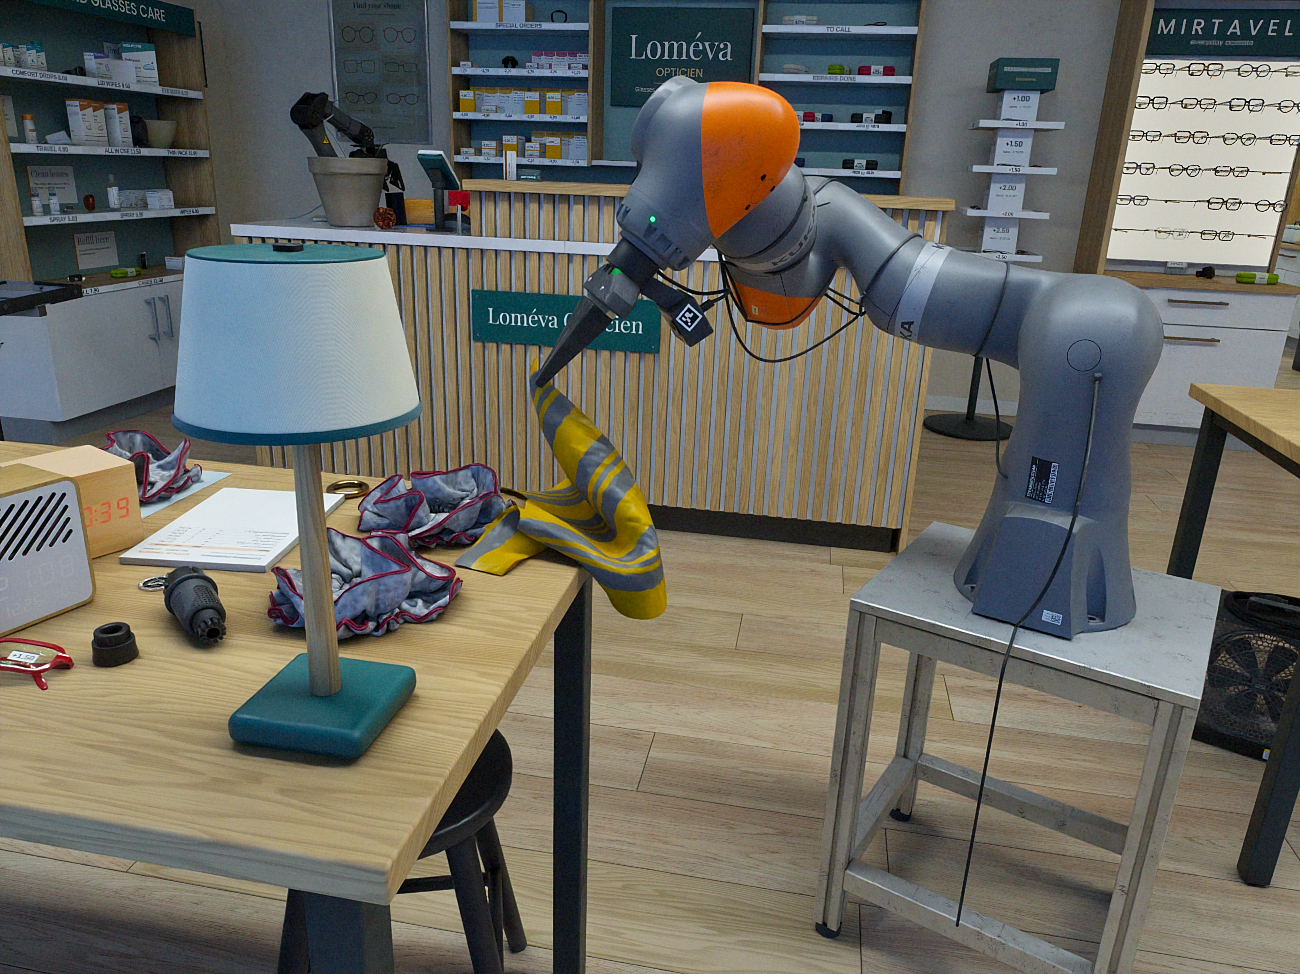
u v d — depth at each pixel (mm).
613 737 1959
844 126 4237
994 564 1220
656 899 1529
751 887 1563
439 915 1481
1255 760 1960
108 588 870
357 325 553
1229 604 1949
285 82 4915
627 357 2891
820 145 4507
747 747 1941
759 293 1257
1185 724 1086
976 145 4396
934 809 1772
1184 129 4163
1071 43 4197
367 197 3014
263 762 630
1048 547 1176
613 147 4690
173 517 1043
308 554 632
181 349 554
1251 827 1601
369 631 794
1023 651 1172
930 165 4460
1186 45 4068
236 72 4947
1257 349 4081
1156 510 3444
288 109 4957
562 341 1006
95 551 929
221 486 1144
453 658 770
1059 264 4489
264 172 5090
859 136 4462
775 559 2885
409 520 978
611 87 4575
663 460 2951
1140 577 1393
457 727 677
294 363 534
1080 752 1966
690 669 2234
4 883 1513
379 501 974
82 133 3777
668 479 2969
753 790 1807
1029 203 4431
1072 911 1537
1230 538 3197
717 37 4417
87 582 834
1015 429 1228
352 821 577
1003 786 1623
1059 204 4408
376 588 795
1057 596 1185
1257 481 3829
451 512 975
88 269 4125
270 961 1386
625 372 2907
